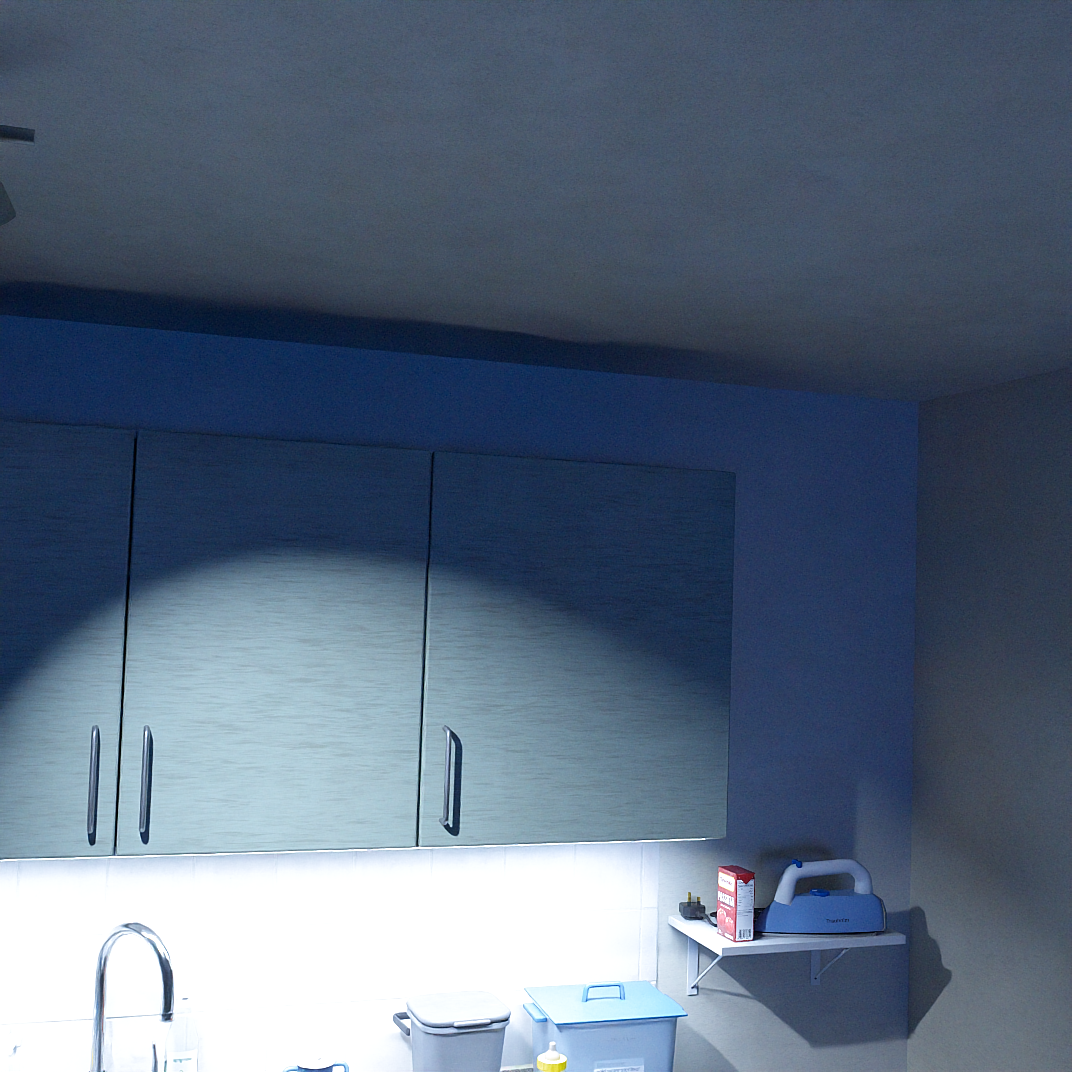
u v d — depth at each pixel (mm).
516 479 2228
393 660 2144
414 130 1309
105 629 1998
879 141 1296
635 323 2172
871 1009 2774
